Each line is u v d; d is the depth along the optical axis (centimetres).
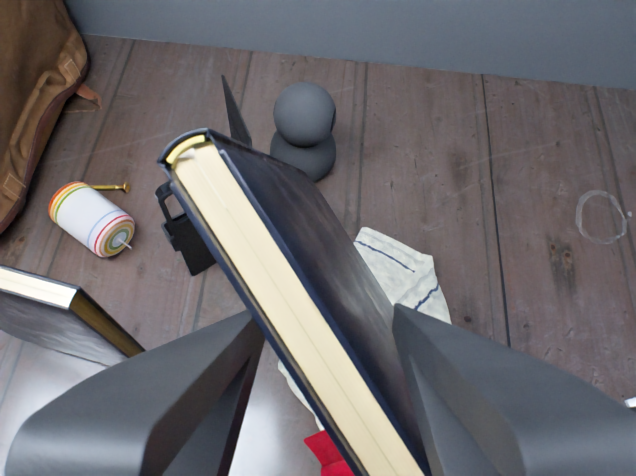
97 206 51.6
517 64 68.9
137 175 59.8
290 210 14.2
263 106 65.9
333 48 69.1
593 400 7.6
